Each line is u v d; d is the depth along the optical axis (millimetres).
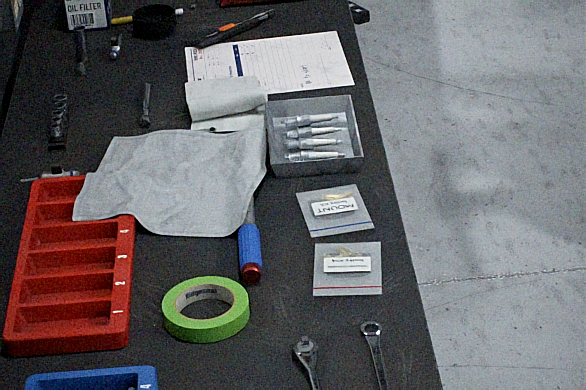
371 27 4505
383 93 4092
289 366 1605
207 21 2477
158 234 1870
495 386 2895
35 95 2263
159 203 1931
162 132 2089
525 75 4138
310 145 2030
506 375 2924
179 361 1625
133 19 2418
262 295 1732
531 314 3105
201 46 2368
